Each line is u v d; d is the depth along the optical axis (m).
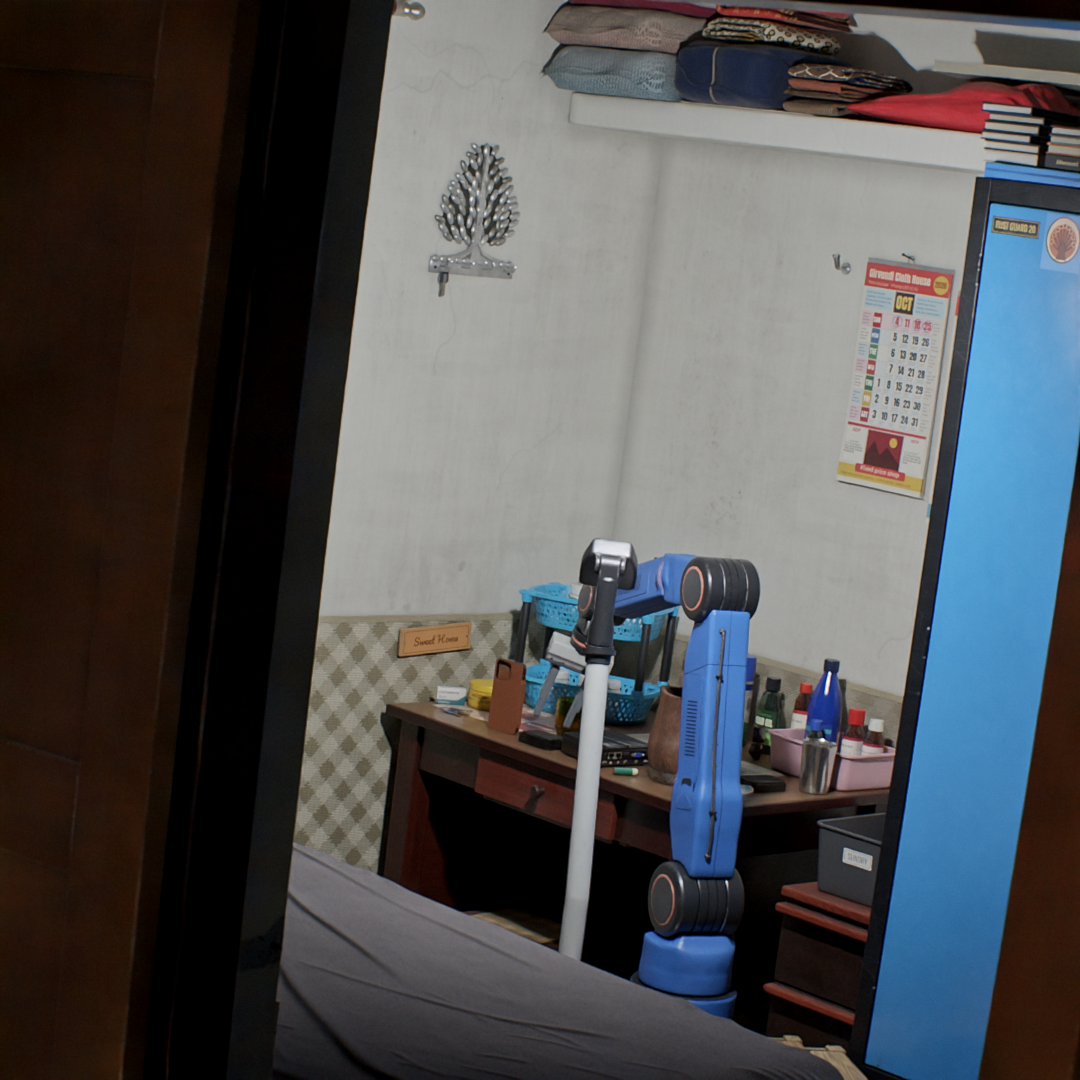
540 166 6.133
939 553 4.939
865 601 5.933
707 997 5.213
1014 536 4.821
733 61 5.725
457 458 6.120
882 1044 5.018
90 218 2.466
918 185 5.834
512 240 6.116
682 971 5.190
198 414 2.404
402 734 6.050
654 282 6.387
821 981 5.480
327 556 5.923
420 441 6.041
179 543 2.413
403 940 4.398
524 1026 4.022
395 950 4.333
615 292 6.351
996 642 4.847
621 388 6.416
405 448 6.016
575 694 6.131
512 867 6.318
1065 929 1.720
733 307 6.211
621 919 6.361
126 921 2.454
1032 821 1.751
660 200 6.374
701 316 6.281
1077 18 1.805
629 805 5.571
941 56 5.789
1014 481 4.822
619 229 6.326
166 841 2.514
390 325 5.929
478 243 6.034
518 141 6.078
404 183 5.886
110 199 2.452
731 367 6.215
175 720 2.447
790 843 5.670
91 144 2.464
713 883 5.209
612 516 6.468
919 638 4.969
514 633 6.316
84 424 2.476
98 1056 2.480
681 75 5.840
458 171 5.979
